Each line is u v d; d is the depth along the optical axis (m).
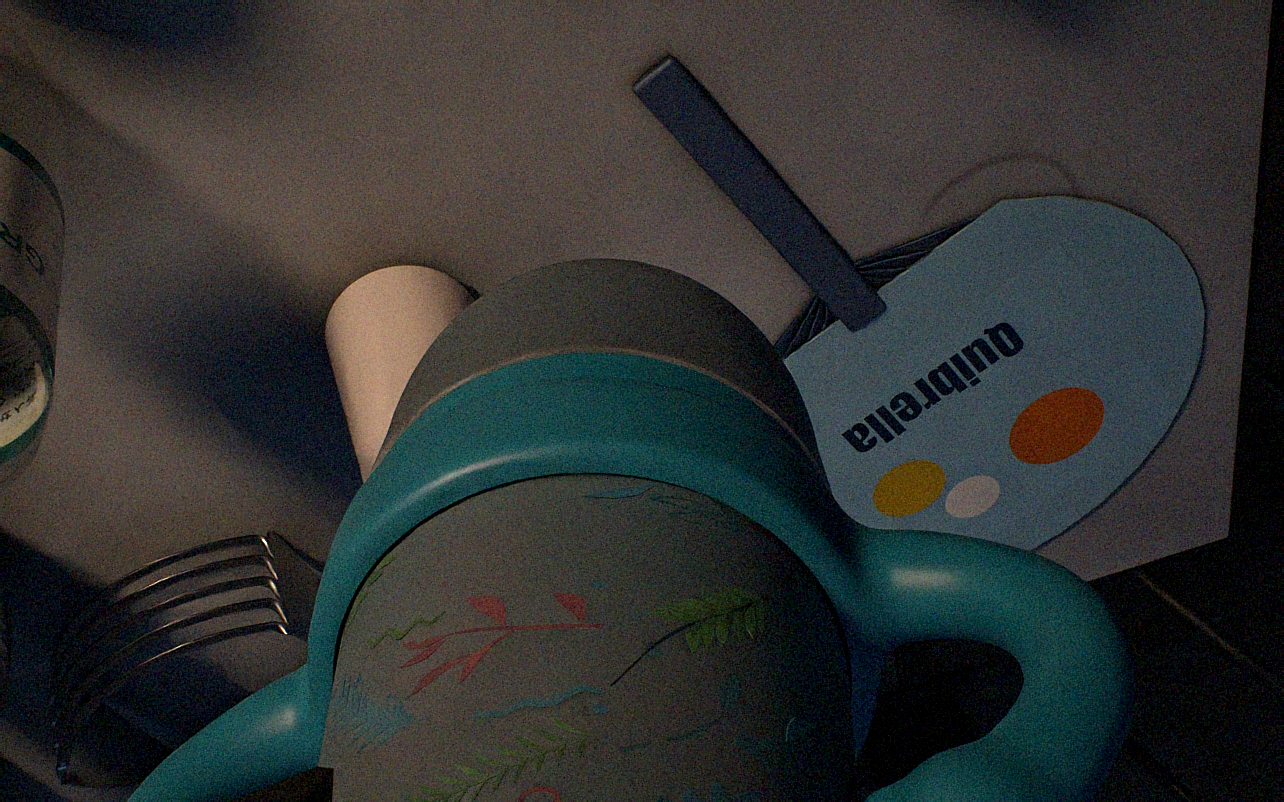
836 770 0.168
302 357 0.586
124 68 0.498
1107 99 0.583
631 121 0.548
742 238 0.591
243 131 0.521
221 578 0.652
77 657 0.665
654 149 0.558
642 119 0.549
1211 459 0.730
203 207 0.536
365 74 0.516
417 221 0.557
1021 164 0.595
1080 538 0.748
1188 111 0.595
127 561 0.635
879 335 0.633
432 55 0.517
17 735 0.689
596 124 0.546
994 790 0.158
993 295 0.632
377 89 0.521
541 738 0.149
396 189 0.547
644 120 0.549
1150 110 0.591
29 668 0.663
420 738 0.155
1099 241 0.625
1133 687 0.174
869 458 0.679
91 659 0.667
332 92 0.518
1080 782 0.163
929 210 0.600
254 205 0.540
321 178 0.538
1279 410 1.148
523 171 0.553
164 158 0.521
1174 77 0.583
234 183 0.533
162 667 0.679
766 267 0.603
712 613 0.170
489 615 0.167
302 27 0.501
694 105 0.543
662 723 0.152
